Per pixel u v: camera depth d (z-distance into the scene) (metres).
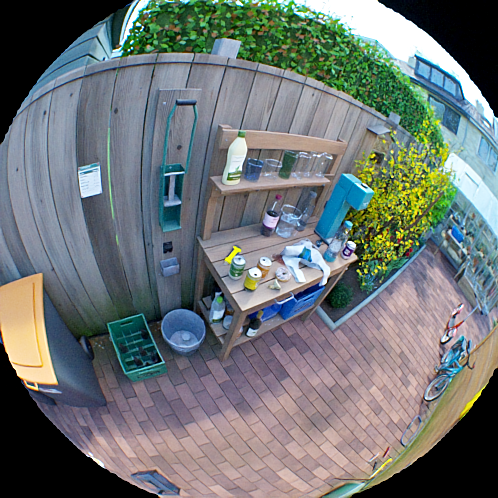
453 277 3.431
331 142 1.251
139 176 0.887
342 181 1.310
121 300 1.323
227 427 1.192
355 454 1.003
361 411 1.393
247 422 1.256
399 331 2.159
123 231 1.020
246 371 1.592
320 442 1.152
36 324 0.511
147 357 1.385
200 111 0.833
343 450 1.064
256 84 0.856
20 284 0.572
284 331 1.942
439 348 2.005
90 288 1.095
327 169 1.493
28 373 0.289
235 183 1.004
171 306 1.629
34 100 0.247
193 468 0.815
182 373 1.447
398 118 1.616
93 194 0.790
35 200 0.575
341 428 1.260
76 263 0.933
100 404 0.893
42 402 0.498
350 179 1.266
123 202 0.920
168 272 1.273
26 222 0.581
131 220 1.010
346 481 0.696
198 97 0.752
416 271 3.149
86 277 1.030
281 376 1.611
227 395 1.402
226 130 0.874
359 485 0.448
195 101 0.677
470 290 2.945
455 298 2.909
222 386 1.450
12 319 0.401
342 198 1.344
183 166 0.953
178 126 0.803
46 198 0.621
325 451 1.072
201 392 1.371
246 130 0.929
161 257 1.250
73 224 0.802
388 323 2.228
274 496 0.625
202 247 1.251
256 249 1.339
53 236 0.749
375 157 1.658
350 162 1.665
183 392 1.331
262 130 1.071
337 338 1.984
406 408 1.360
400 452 0.846
